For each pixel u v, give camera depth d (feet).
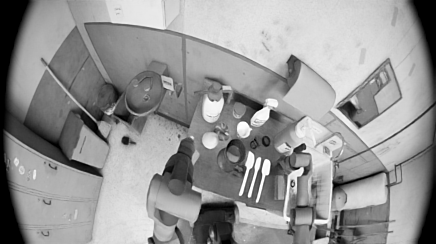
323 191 3.427
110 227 3.677
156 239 1.129
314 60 1.825
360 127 2.266
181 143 1.427
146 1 1.273
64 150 2.320
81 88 3.270
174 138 5.648
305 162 1.984
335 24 1.186
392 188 2.456
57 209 1.467
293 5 1.320
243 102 3.318
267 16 1.609
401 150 1.680
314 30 1.446
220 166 2.730
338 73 1.741
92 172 3.684
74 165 2.653
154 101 2.917
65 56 2.013
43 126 1.538
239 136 2.944
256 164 2.913
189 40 2.356
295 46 1.804
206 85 3.221
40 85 1.179
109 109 4.421
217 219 4.371
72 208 2.213
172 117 5.542
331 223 5.618
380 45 0.836
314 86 1.735
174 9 1.659
